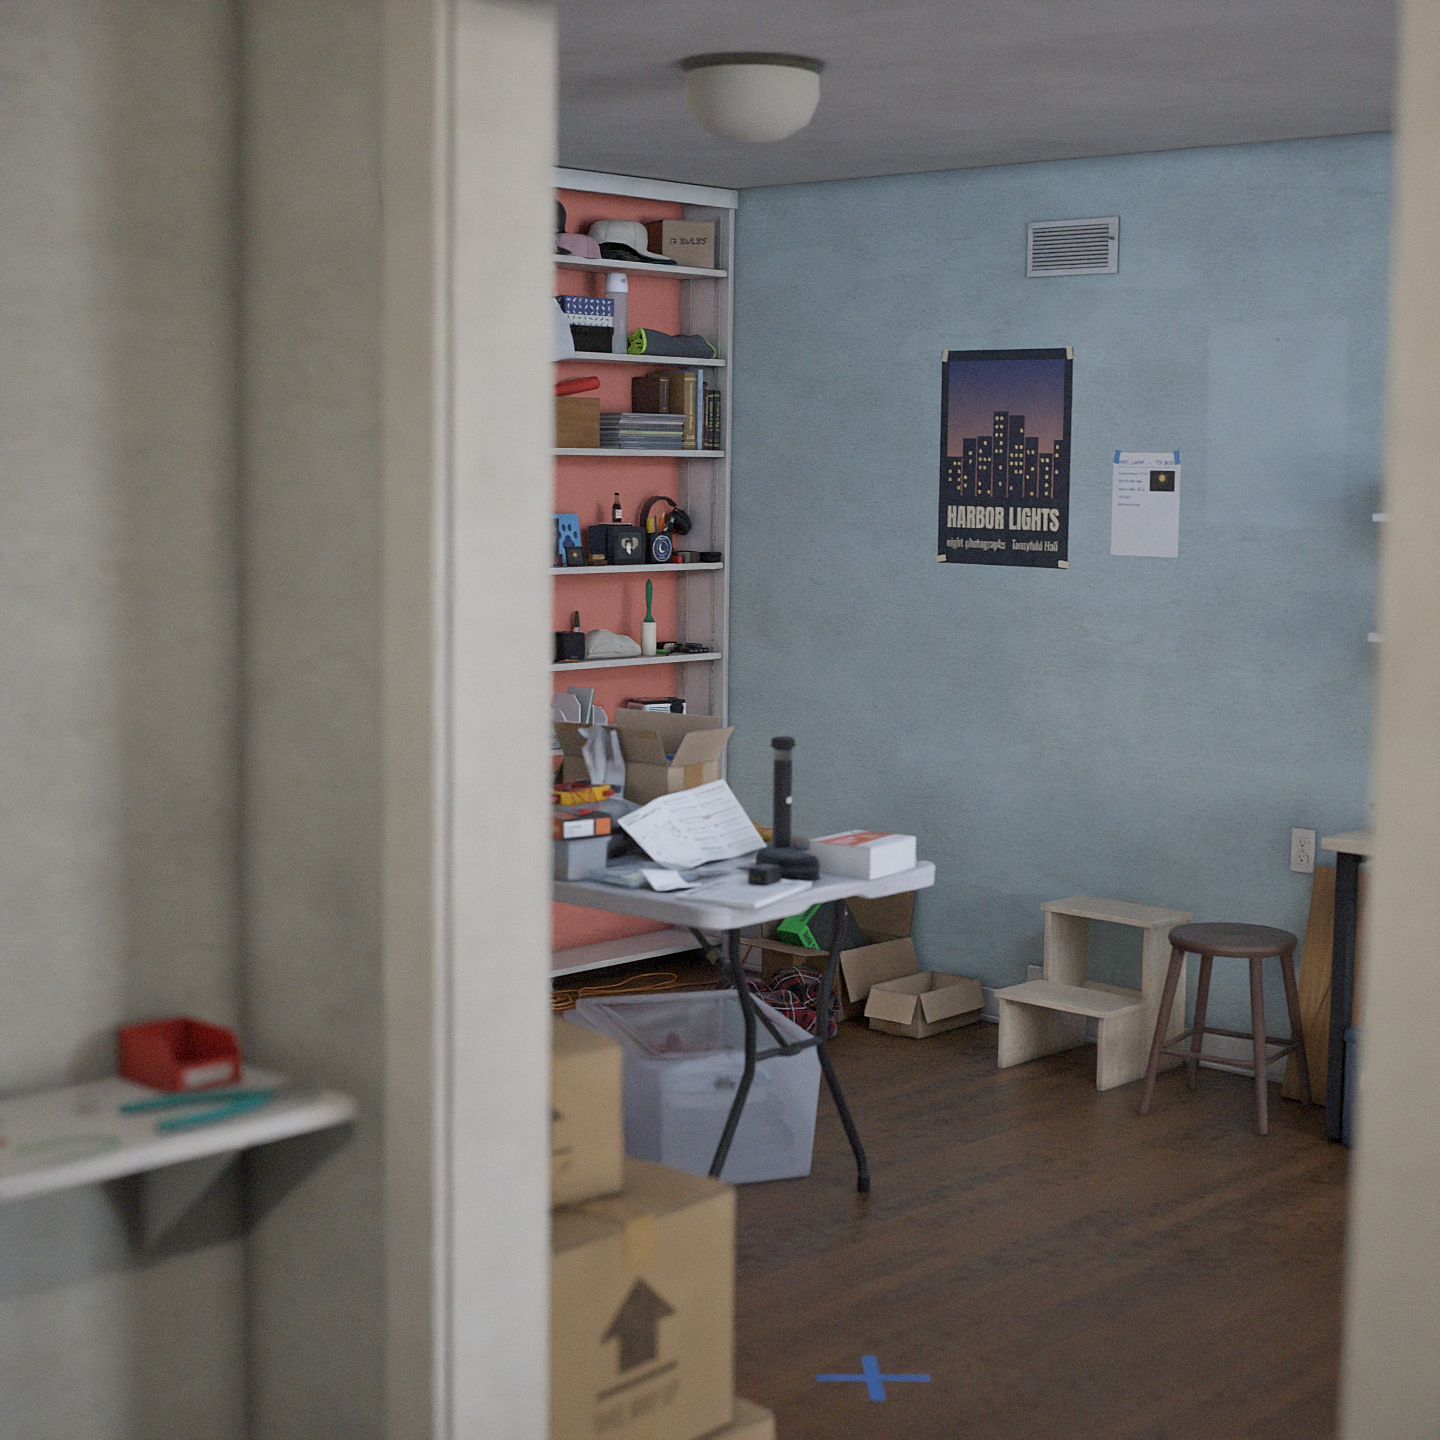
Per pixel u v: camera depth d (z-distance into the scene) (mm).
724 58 4890
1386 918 1648
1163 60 4895
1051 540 6658
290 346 2498
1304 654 6133
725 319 7428
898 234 6961
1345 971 5642
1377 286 5921
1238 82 5159
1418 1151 1642
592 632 7211
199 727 2569
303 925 2550
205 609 2563
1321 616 6092
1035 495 6685
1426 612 1612
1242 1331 4444
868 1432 3962
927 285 6900
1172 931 5953
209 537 2559
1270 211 6113
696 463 7557
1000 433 6755
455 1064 2396
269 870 2587
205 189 2518
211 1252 2637
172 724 2544
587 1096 2852
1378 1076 1660
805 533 7289
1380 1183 1664
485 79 2319
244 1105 2390
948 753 6962
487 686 2386
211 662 2574
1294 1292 4658
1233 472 6242
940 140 6183
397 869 2403
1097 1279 4722
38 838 2438
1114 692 6547
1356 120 5692
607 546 7225
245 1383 2685
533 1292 2501
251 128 2521
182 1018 2565
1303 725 6149
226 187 2537
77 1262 2512
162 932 2556
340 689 2478
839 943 5128
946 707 6956
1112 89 5289
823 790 7309
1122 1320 4496
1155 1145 5660
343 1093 2522
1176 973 5896
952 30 4593
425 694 2354
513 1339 2486
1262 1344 4379
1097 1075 6152
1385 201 5890
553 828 4926
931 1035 6721
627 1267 2792
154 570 2512
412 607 2359
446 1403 2432
